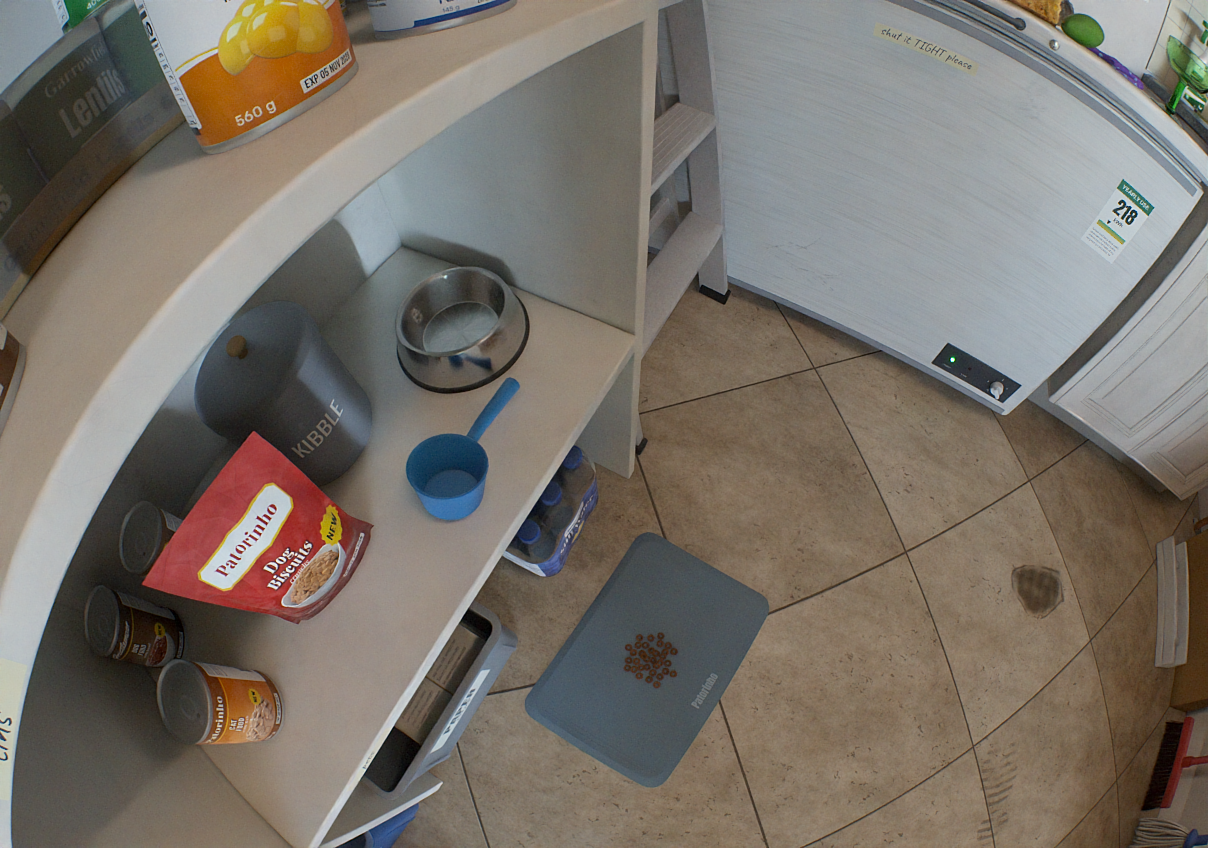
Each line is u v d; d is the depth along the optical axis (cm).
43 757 9.5
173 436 39.6
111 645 24.5
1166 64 33.8
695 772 65.3
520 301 55.1
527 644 77.0
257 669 34.9
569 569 83.6
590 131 33.8
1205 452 56.3
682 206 99.0
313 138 12.8
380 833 44.8
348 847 54.6
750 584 81.4
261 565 29.0
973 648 71.2
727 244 101.4
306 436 38.4
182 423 40.4
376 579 40.3
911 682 69.7
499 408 46.4
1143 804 36.2
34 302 10.9
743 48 63.0
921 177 64.7
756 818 60.2
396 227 59.6
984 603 75.5
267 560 29.3
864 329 99.0
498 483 45.0
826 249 88.4
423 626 38.3
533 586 82.1
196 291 10.0
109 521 32.7
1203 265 37.2
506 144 38.8
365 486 44.9
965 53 43.4
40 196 10.7
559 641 77.3
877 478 90.5
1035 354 74.5
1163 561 68.8
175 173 13.7
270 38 11.0
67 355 8.7
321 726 32.9
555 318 54.8
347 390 43.1
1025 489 87.0
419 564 41.1
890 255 80.7
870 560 82.3
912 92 53.9
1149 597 67.4
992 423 96.0
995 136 50.5
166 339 9.6
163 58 9.2
